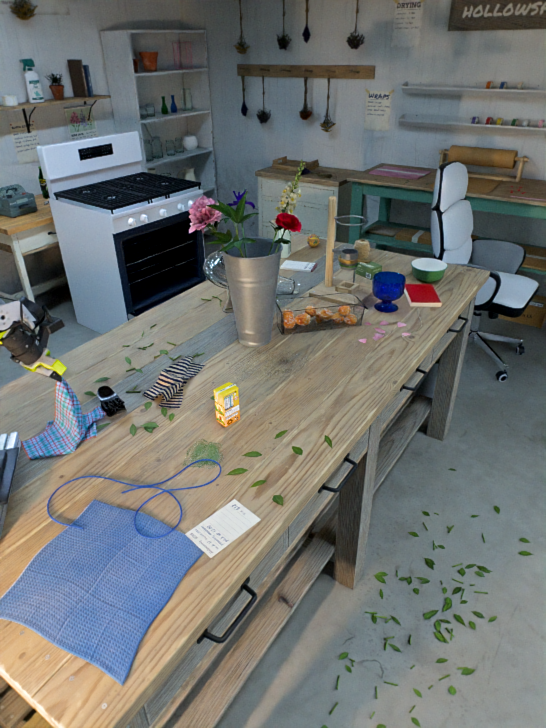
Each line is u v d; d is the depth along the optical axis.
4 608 0.971
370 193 3.842
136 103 4.219
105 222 3.162
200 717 1.468
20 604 0.978
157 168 5.011
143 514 1.155
